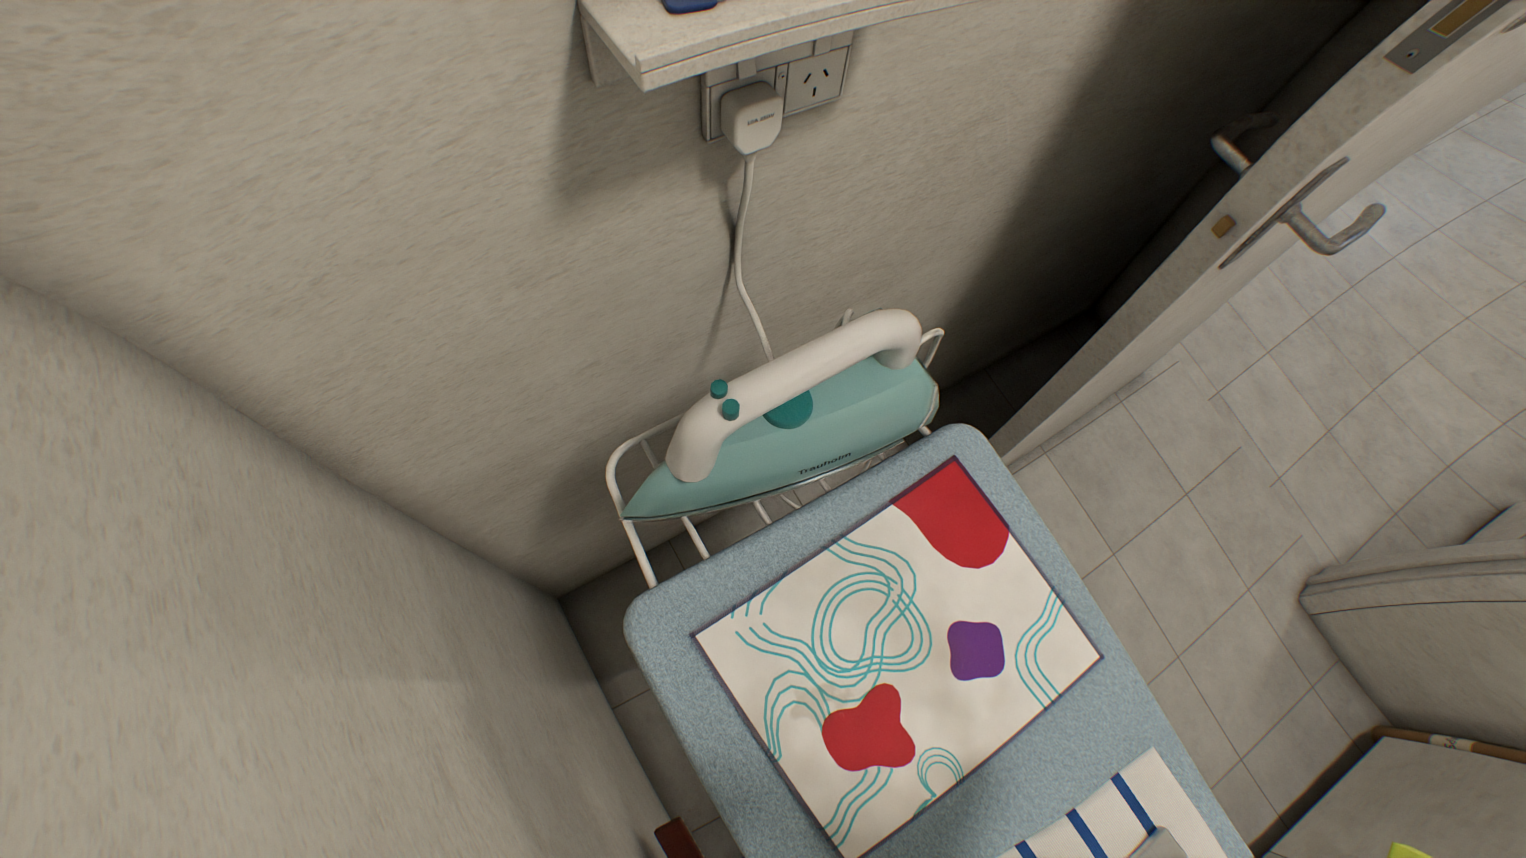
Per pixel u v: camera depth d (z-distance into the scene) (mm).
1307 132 411
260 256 314
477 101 316
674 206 484
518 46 300
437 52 278
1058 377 849
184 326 317
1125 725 462
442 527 749
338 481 529
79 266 257
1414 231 1895
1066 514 1445
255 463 394
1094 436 1524
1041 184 791
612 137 391
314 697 334
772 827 432
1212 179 1148
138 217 254
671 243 522
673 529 1339
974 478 539
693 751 452
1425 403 1614
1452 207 1948
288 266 332
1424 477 1517
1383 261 1831
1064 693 470
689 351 704
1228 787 1206
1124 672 478
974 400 1548
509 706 679
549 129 360
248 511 359
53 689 188
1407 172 2014
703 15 283
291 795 268
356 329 408
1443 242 1879
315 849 263
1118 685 474
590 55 321
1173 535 1432
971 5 433
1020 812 437
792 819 434
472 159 348
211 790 225
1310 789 1204
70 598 207
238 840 224
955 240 811
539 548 1003
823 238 641
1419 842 963
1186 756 453
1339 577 1293
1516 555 985
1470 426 1589
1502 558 1001
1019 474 1479
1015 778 447
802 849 426
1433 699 1160
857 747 453
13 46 194
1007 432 1028
